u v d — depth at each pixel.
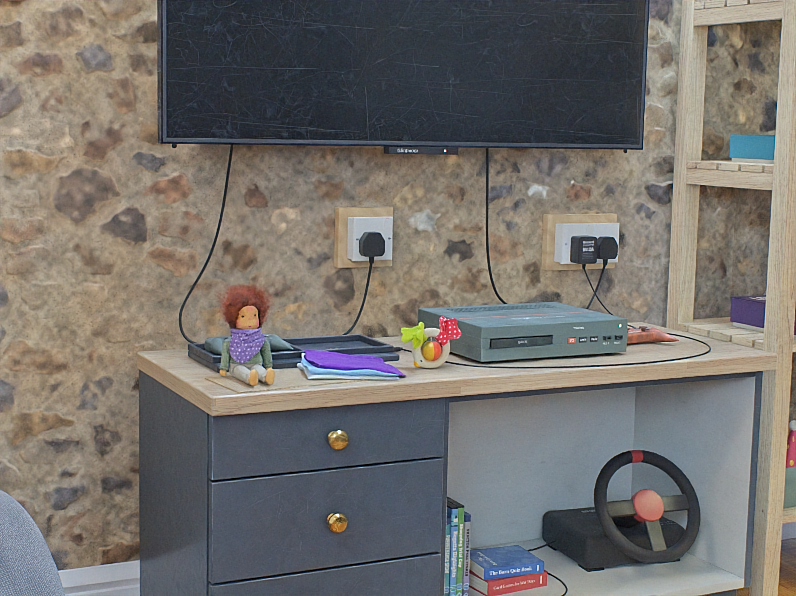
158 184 2.457
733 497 2.662
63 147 2.374
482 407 2.768
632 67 2.726
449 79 2.540
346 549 2.210
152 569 2.413
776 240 2.649
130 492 2.512
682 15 2.884
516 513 2.841
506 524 2.833
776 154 2.639
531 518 2.860
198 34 2.310
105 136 2.403
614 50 2.701
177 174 2.470
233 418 2.090
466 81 2.557
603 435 2.918
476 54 2.560
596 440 2.911
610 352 2.494
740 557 2.650
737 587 2.638
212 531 2.099
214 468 2.086
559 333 2.437
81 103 2.379
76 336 2.428
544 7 2.614
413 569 2.273
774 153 2.645
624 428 2.941
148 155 2.444
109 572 2.480
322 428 2.162
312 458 2.161
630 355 2.508
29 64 2.327
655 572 2.671
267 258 2.577
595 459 2.916
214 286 2.531
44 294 2.391
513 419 2.807
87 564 2.492
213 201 2.513
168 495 2.302
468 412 2.755
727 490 2.678
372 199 2.660
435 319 2.518
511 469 2.821
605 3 2.677
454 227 2.751
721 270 3.080
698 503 2.681
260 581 2.147
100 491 2.485
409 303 2.722
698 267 3.048
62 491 2.449
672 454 2.833
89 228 2.414
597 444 2.914
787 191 2.619
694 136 2.894
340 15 2.424
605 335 2.484
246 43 2.351
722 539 2.697
